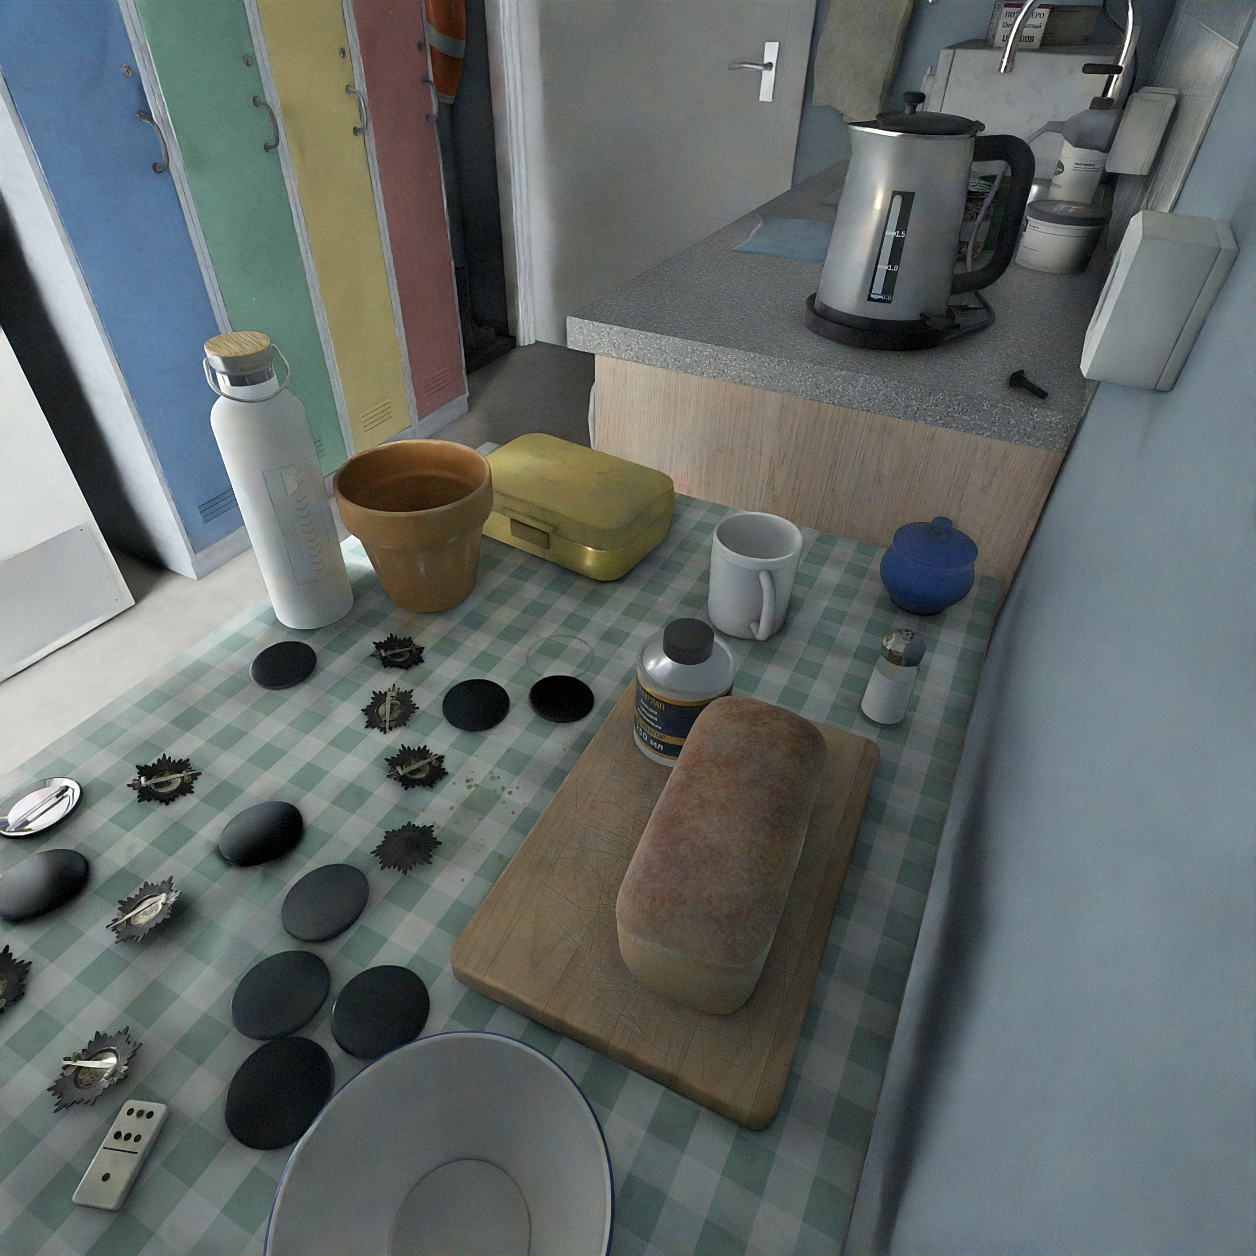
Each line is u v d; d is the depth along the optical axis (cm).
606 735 62.0
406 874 54.7
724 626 74.7
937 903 64.8
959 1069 37.5
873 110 227.5
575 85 273.8
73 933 50.9
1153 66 195.9
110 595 189.2
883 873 55.5
